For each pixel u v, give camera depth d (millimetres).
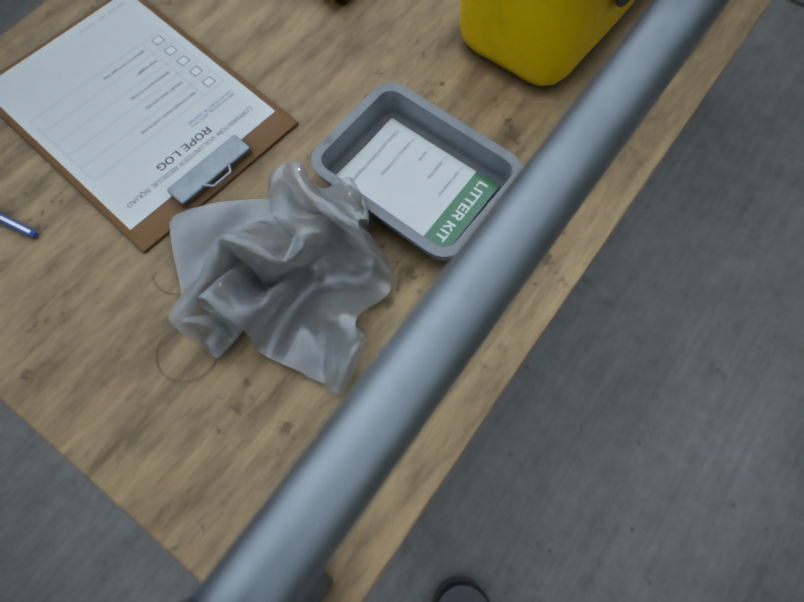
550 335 1430
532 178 302
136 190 602
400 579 1232
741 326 1429
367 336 541
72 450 508
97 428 514
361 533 477
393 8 697
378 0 702
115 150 621
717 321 1435
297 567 237
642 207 1560
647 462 1312
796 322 1430
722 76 1719
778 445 1322
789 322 1430
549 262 566
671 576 1226
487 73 657
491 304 280
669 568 1232
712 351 1406
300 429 510
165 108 642
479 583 1227
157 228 585
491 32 613
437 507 1284
